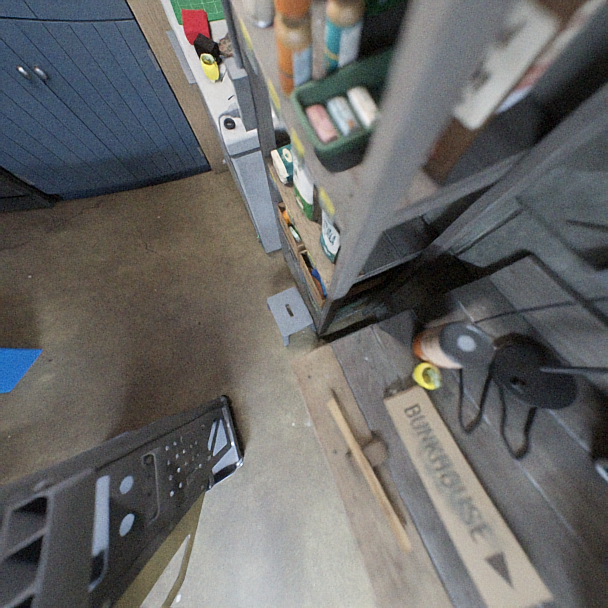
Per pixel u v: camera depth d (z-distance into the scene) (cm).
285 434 131.6
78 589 45.6
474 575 44.9
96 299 157.9
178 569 117.4
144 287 160.7
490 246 63.0
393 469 50.2
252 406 136.2
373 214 31.9
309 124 47.0
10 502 45.2
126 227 175.5
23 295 158.5
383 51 47.2
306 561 117.0
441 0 16.2
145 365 144.3
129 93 140.1
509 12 18.0
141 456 67.7
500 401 54.6
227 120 88.7
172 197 184.6
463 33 17.3
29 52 125.2
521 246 57.2
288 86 47.3
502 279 61.1
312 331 146.8
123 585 56.6
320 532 119.6
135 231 174.6
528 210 54.3
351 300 104.6
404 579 45.9
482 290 63.0
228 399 137.6
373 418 53.1
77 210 178.8
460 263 73.5
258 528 120.1
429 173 43.0
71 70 130.5
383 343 58.5
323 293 97.4
